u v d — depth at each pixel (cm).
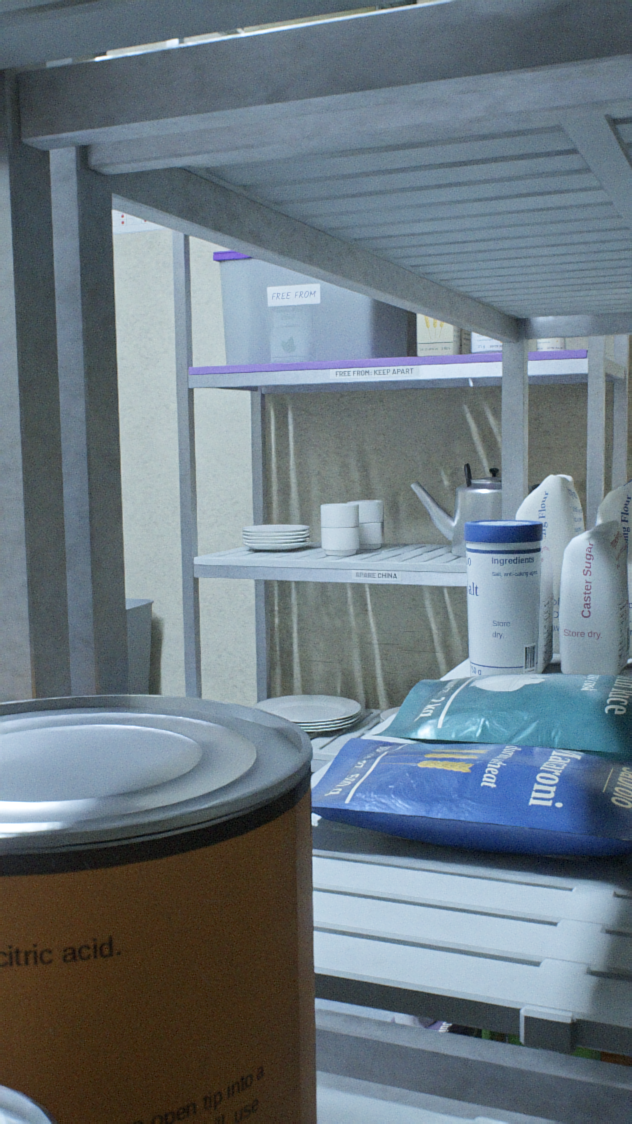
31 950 27.7
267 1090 31.5
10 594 47.1
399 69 39.2
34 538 46.9
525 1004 49.2
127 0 37.4
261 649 281.4
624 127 53.4
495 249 88.1
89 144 49.6
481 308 121.0
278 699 268.1
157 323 290.0
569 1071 46.0
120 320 294.0
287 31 40.6
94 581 51.3
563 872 63.9
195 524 244.8
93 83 43.8
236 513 287.1
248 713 39.8
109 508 52.2
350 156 58.0
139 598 300.6
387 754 74.1
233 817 29.8
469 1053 47.4
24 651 47.1
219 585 291.1
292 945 32.5
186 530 243.7
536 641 109.5
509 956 54.1
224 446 286.5
